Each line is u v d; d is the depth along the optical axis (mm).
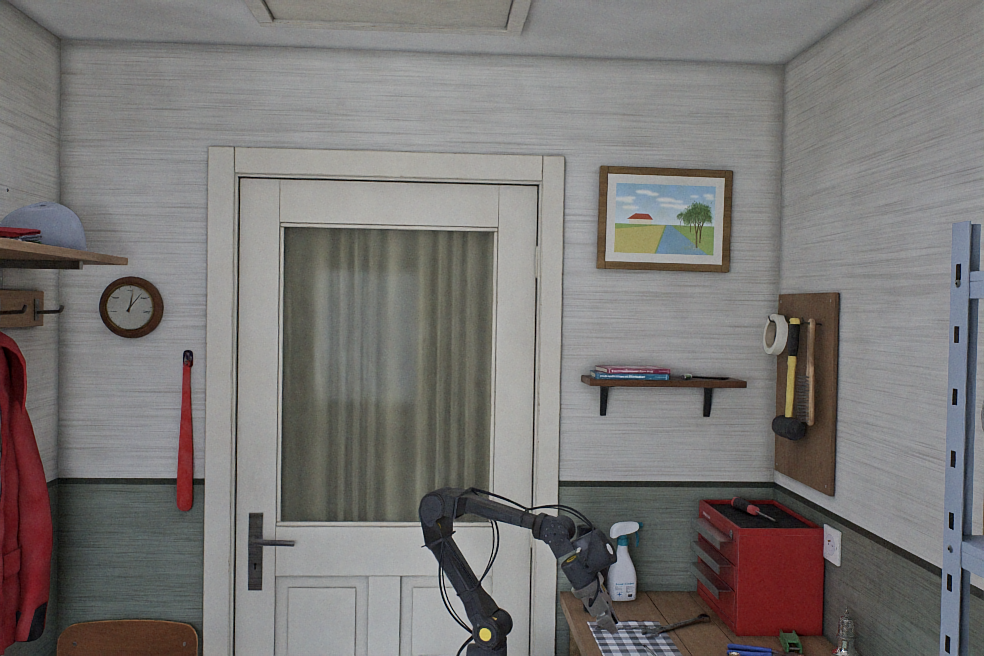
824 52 2308
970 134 1667
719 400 2589
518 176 2526
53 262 2095
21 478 2021
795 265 2473
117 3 2149
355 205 2524
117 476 2488
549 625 2561
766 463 2602
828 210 2269
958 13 1713
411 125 2516
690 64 2562
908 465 1866
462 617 2575
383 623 2555
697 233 2556
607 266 2538
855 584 2090
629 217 2542
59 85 2447
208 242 2477
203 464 2502
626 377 2428
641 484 2580
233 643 2529
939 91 1773
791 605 2243
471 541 2566
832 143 2252
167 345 2488
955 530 1074
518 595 2578
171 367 2490
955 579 1073
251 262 2509
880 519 1980
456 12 2156
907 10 1900
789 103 2534
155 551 2498
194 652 2409
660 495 2584
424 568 2559
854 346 2116
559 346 2545
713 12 2138
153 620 2454
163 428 2493
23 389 1970
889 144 1967
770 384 2598
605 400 2553
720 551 2370
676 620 2344
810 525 2313
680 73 2561
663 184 2546
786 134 2552
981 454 1618
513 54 2521
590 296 2559
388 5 2114
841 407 2179
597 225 2556
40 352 2356
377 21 2235
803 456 2359
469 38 2379
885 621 1949
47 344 2398
